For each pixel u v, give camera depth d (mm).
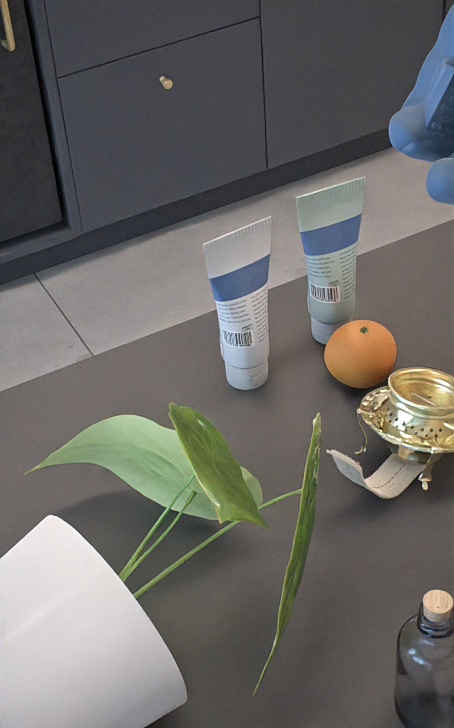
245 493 684
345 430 892
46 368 2186
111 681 643
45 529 683
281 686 737
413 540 812
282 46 2285
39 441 905
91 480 872
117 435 790
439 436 821
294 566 658
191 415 691
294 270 2347
